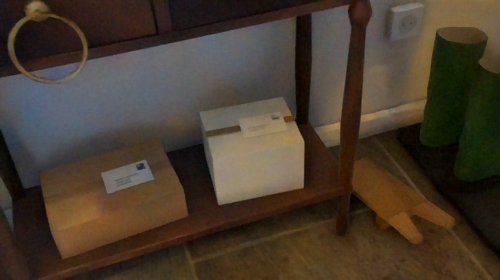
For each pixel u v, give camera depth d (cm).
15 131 131.9
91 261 118.6
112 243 121.9
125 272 137.4
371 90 162.3
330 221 147.1
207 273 136.2
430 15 152.8
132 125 141.7
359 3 101.6
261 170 125.1
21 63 86.3
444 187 153.7
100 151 143.3
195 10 90.2
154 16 89.6
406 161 162.5
